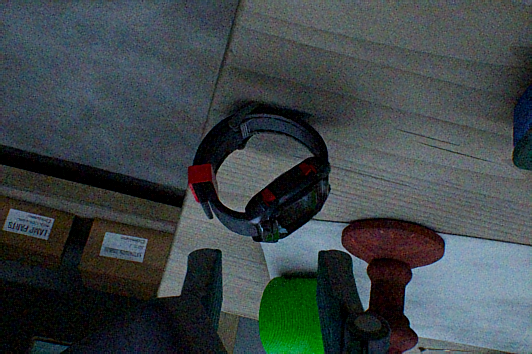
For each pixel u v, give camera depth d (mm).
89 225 2742
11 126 2427
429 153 367
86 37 1829
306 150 389
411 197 422
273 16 285
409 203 430
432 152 366
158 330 100
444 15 267
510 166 365
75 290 2963
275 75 325
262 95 343
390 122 345
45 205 2608
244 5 283
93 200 2551
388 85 316
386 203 436
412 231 453
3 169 2524
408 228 453
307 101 341
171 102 2061
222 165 428
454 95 314
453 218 439
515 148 298
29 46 1925
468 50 284
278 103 347
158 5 1646
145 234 2638
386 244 462
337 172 408
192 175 333
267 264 596
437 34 278
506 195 397
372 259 477
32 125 2388
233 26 301
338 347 221
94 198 2555
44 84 2106
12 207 2581
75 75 2021
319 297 250
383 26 279
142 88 2017
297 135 356
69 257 3015
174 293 758
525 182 379
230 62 322
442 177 390
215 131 346
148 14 1686
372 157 383
